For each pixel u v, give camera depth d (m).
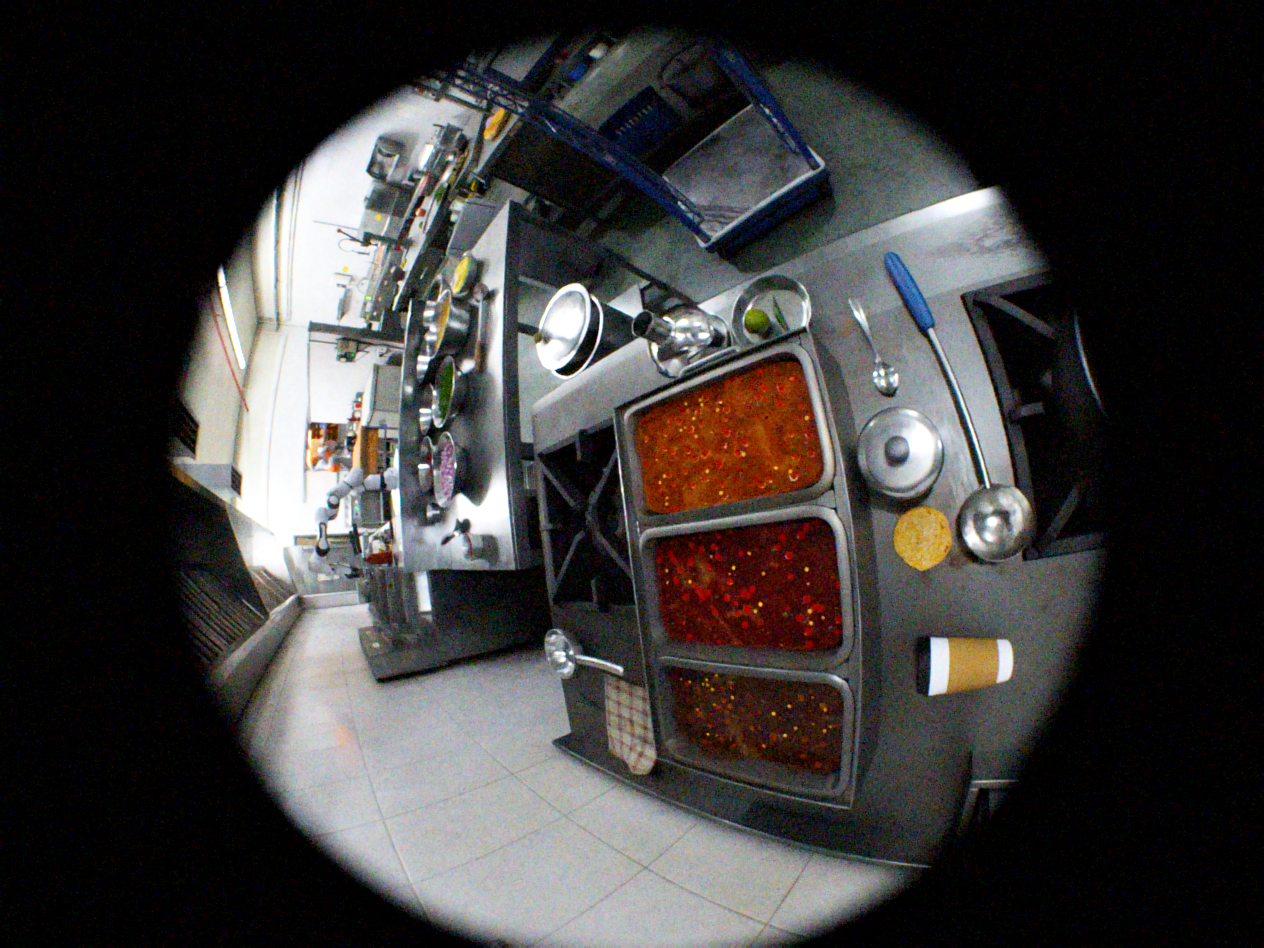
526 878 0.351
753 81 0.630
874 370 0.373
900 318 0.343
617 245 1.858
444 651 1.406
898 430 0.288
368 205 3.173
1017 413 0.242
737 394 0.396
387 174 3.098
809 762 0.340
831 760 0.322
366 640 1.424
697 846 0.411
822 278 0.406
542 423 0.855
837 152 0.969
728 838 0.417
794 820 0.402
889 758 0.338
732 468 0.403
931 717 0.311
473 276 1.123
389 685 1.162
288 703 0.842
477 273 1.137
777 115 0.729
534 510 1.872
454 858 0.373
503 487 0.912
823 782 0.307
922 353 0.330
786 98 1.051
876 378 0.368
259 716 0.693
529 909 0.290
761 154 1.029
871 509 0.384
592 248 1.285
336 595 3.471
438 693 1.120
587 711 0.759
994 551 0.269
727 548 0.415
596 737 0.741
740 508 0.377
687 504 0.446
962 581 0.306
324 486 5.916
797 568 0.357
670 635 0.464
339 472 6.185
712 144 1.174
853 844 0.315
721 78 0.991
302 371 5.650
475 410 1.056
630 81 1.471
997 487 0.268
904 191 0.835
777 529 0.373
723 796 0.502
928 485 0.273
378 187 3.245
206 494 1.089
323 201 3.146
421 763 0.656
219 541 1.322
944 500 0.323
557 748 0.768
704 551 0.437
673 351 0.487
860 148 0.900
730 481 0.405
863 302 0.373
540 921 0.270
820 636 0.336
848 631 0.295
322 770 0.533
